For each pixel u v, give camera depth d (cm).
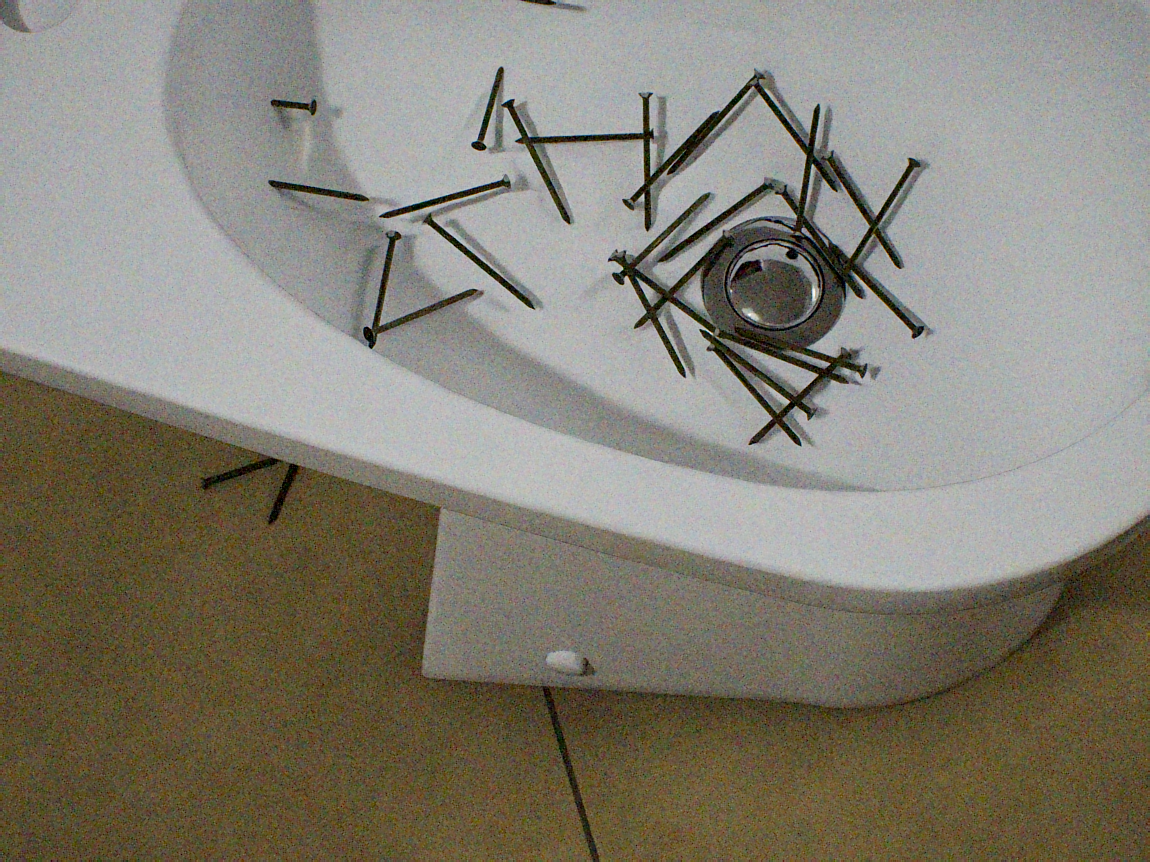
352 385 115.4
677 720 151.9
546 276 131.3
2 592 155.1
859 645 144.1
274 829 150.6
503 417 114.9
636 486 113.8
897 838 149.5
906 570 112.4
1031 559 112.4
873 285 129.9
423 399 115.2
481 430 114.7
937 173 131.9
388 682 153.0
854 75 132.6
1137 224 127.4
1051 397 127.2
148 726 152.5
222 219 126.2
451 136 132.8
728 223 132.0
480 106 133.2
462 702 152.5
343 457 115.0
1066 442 125.2
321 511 156.1
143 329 116.5
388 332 128.9
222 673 153.4
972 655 148.6
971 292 130.3
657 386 129.3
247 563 155.3
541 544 139.3
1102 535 112.6
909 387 129.0
